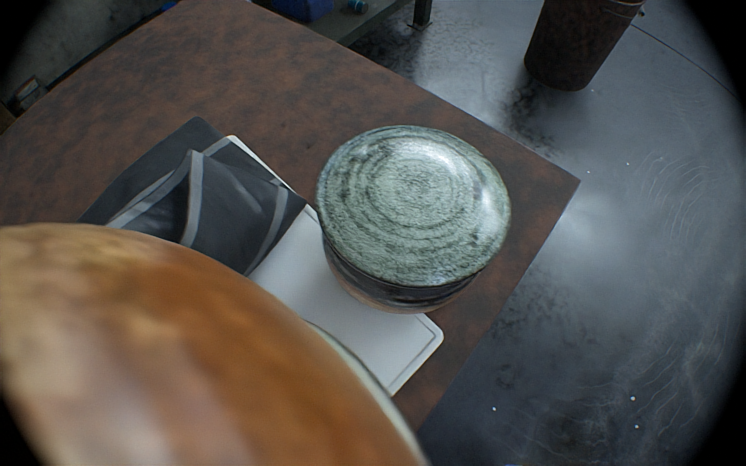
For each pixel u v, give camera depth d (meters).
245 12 0.396
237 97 0.331
